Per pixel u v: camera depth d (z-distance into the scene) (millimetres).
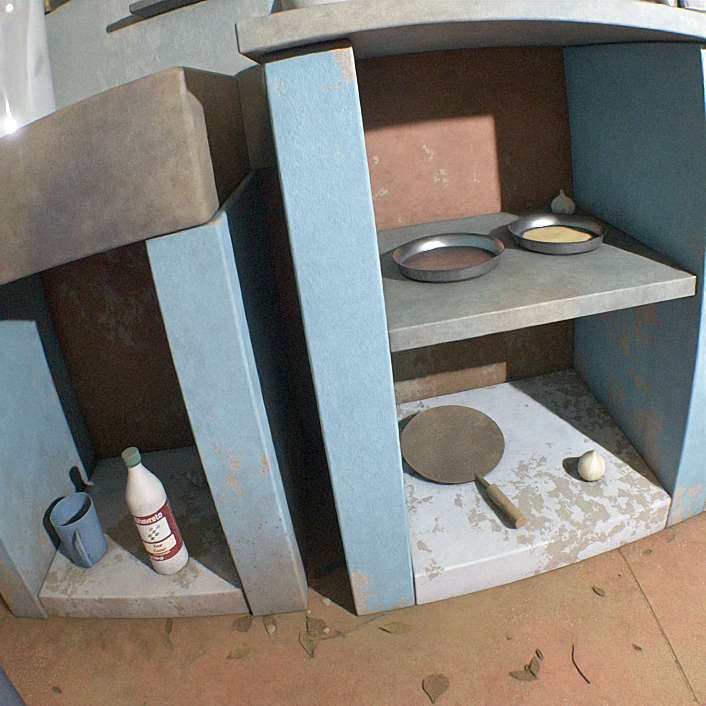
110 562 1005
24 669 809
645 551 875
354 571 860
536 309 731
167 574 961
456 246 988
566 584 870
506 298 760
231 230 748
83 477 1256
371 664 813
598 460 958
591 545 892
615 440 1065
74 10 911
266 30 513
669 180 762
